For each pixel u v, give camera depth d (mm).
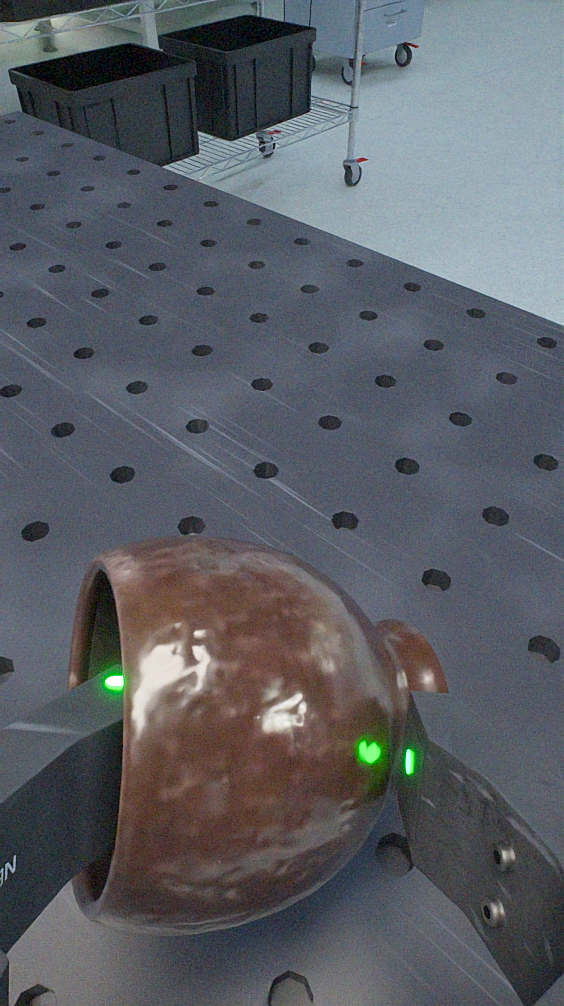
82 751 111
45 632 267
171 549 140
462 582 286
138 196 561
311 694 124
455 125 2878
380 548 298
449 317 432
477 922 109
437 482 327
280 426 356
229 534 304
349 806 127
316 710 123
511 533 305
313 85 3273
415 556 295
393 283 462
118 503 317
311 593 140
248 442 347
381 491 323
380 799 137
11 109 3000
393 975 190
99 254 489
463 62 3580
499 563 293
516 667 258
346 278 466
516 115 2976
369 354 403
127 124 1710
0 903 95
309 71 2083
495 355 403
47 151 632
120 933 197
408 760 132
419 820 122
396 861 221
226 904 121
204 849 114
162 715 114
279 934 197
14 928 99
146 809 111
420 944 195
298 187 2406
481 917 108
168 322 426
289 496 320
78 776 111
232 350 405
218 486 325
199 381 383
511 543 301
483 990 187
